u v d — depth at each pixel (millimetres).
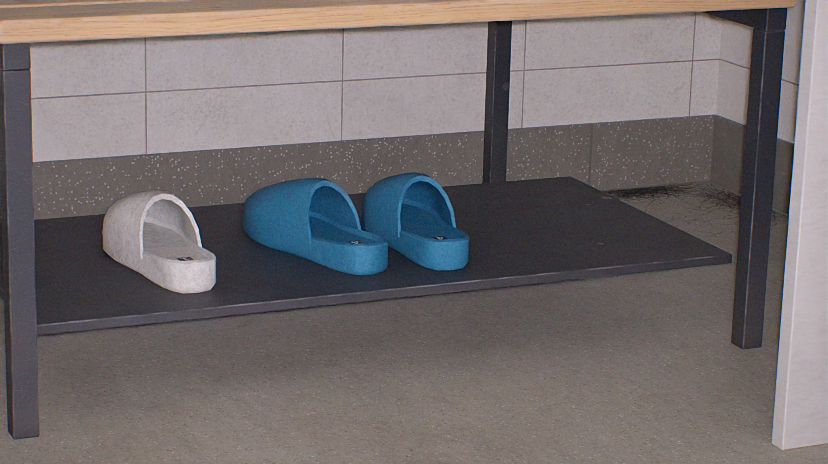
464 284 2316
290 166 2987
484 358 2401
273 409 2216
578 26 3128
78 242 2432
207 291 2252
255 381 2302
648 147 3228
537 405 2250
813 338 2114
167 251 2324
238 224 2531
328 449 2105
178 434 2136
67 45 2811
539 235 2517
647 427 2192
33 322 2083
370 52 2999
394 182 2446
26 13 2026
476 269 2364
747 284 2435
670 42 3202
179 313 2183
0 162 2051
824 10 2015
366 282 2301
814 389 2131
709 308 2618
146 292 2243
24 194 2045
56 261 2351
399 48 3016
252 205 2450
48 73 2811
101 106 2853
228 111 2932
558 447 2127
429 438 2143
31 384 2099
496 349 2435
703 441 2155
